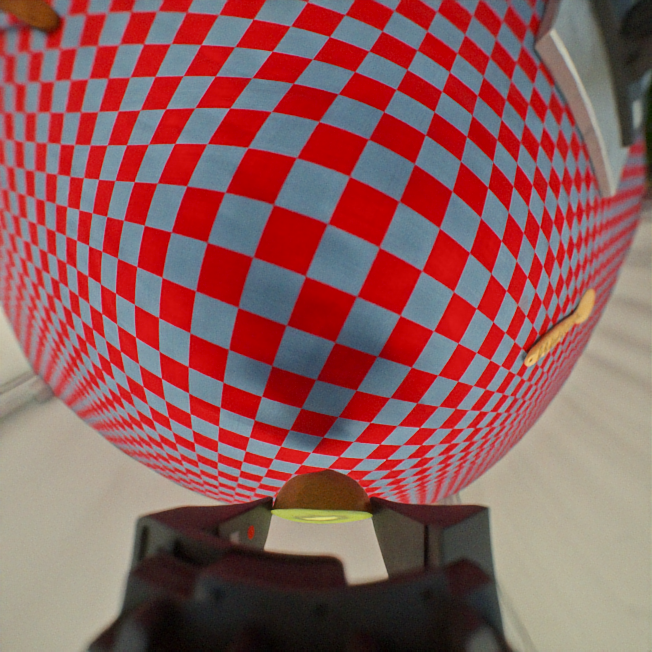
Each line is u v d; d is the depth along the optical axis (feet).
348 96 0.187
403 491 0.749
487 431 0.598
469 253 0.310
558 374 0.579
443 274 0.325
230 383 0.388
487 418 0.543
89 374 0.381
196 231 0.273
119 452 0.621
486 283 0.334
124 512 0.341
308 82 0.169
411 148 0.234
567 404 0.591
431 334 0.369
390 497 0.772
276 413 0.424
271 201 0.269
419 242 0.303
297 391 0.400
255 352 0.362
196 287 0.310
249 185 0.255
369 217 0.286
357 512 0.212
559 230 0.269
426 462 0.605
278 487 0.610
